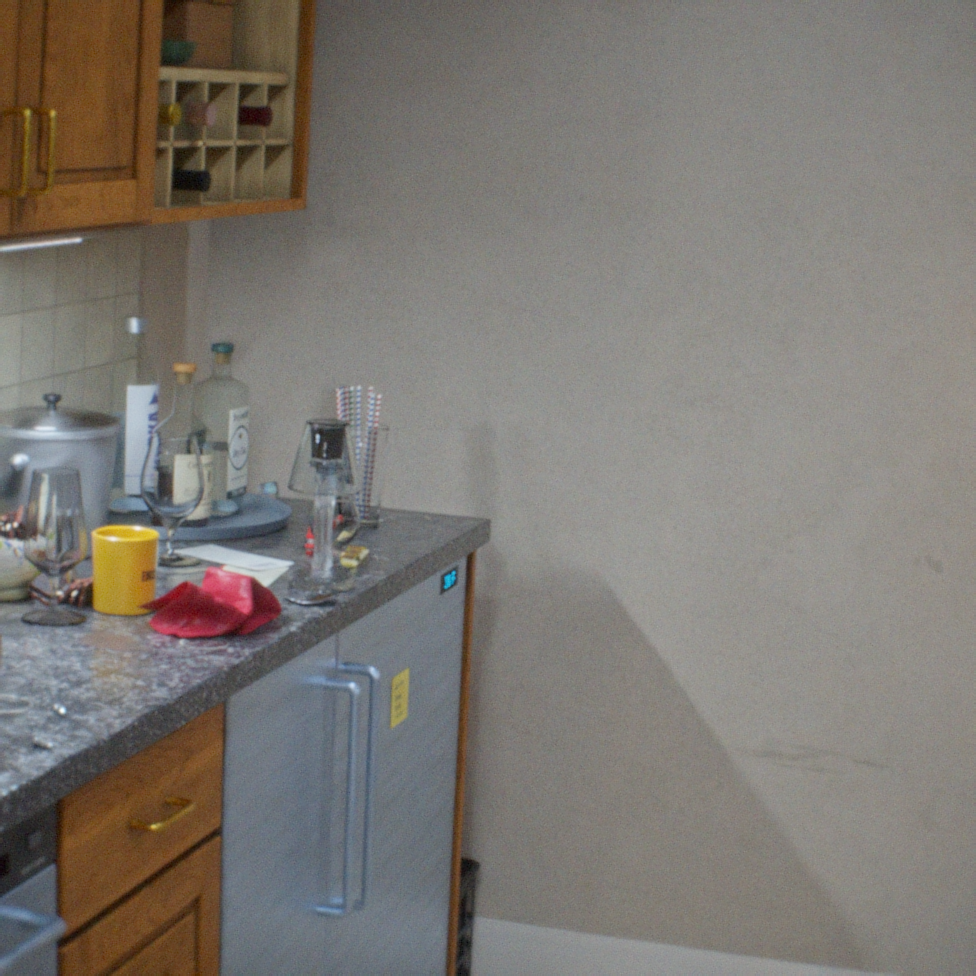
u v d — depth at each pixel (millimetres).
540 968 4066
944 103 3655
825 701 3862
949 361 3718
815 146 3726
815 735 3876
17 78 2624
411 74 3899
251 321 4049
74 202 2802
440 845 3655
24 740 2291
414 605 3397
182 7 3432
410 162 3923
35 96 2669
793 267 3767
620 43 3790
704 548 3881
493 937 4085
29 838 2202
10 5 2580
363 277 3978
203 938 2684
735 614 3883
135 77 2948
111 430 3158
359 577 3158
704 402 3843
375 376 4000
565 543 3949
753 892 3948
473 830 4077
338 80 3937
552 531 3952
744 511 3852
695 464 3864
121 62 2889
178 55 3339
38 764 2214
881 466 3776
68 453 3117
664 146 3796
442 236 3927
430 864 3610
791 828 3912
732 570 3873
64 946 2323
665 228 3817
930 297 3710
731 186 3775
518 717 4021
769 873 3935
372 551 3340
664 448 3875
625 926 4024
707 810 3950
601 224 3847
